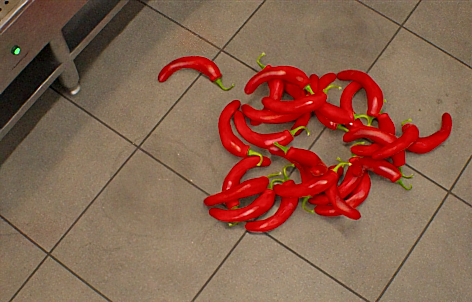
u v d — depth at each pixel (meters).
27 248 1.668
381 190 1.705
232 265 1.645
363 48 1.852
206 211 1.695
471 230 1.662
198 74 1.832
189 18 1.896
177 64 1.813
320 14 1.893
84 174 1.736
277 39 1.866
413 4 1.902
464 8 1.896
